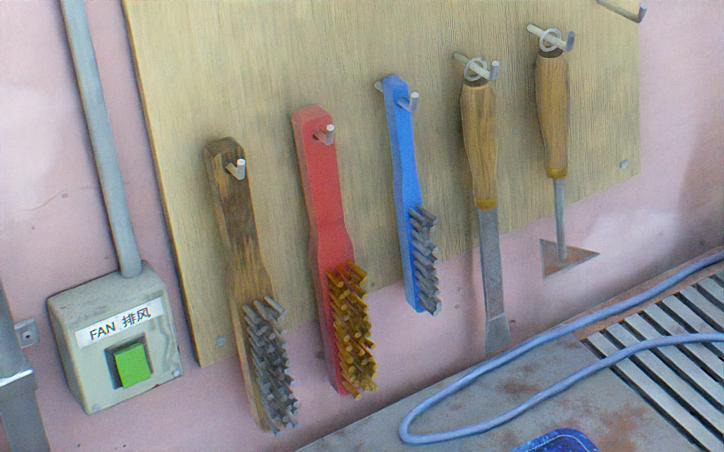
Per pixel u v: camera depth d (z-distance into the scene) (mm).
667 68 1473
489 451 1342
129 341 1178
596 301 1545
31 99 1101
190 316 1242
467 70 1271
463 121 1291
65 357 1176
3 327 1098
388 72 1263
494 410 1384
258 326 1214
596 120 1424
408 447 1346
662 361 1549
